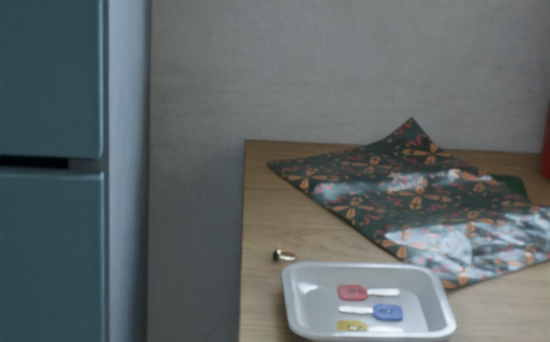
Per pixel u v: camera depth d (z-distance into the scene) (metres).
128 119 1.024
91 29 0.823
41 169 0.878
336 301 0.986
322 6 1.244
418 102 1.290
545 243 1.094
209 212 1.341
